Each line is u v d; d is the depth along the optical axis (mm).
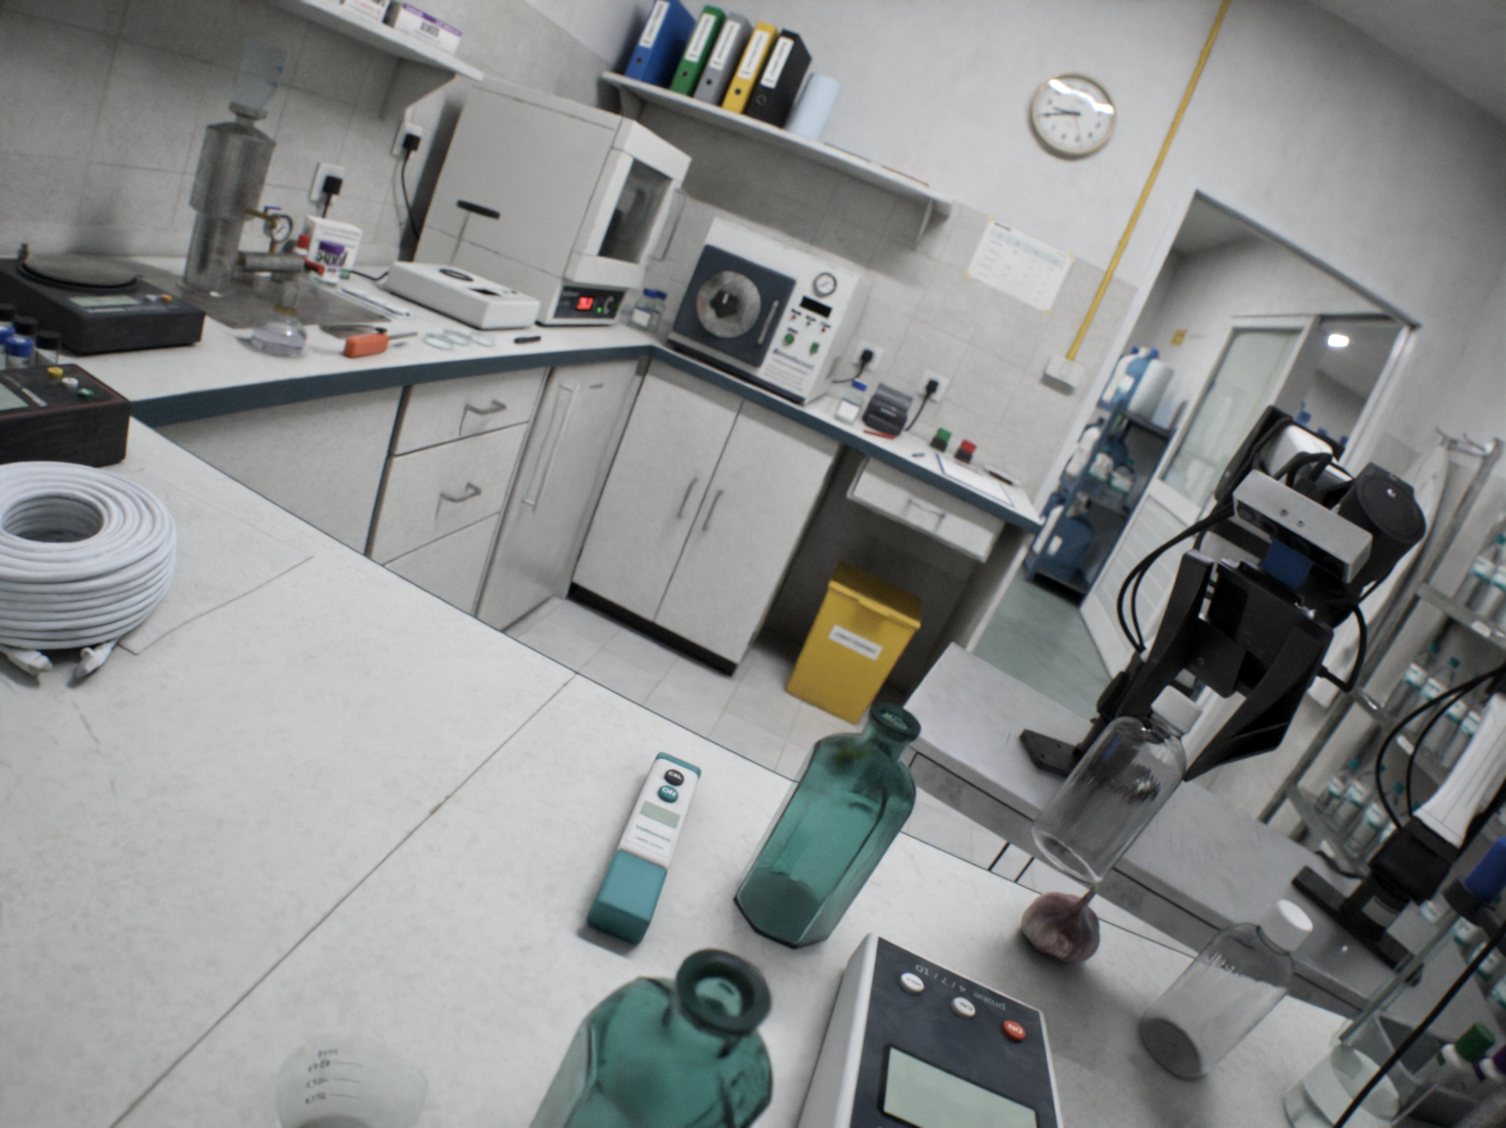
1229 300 4762
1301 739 2342
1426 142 1998
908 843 585
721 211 2651
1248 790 2516
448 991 332
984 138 2387
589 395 2036
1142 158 2280
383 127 1628
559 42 2075
